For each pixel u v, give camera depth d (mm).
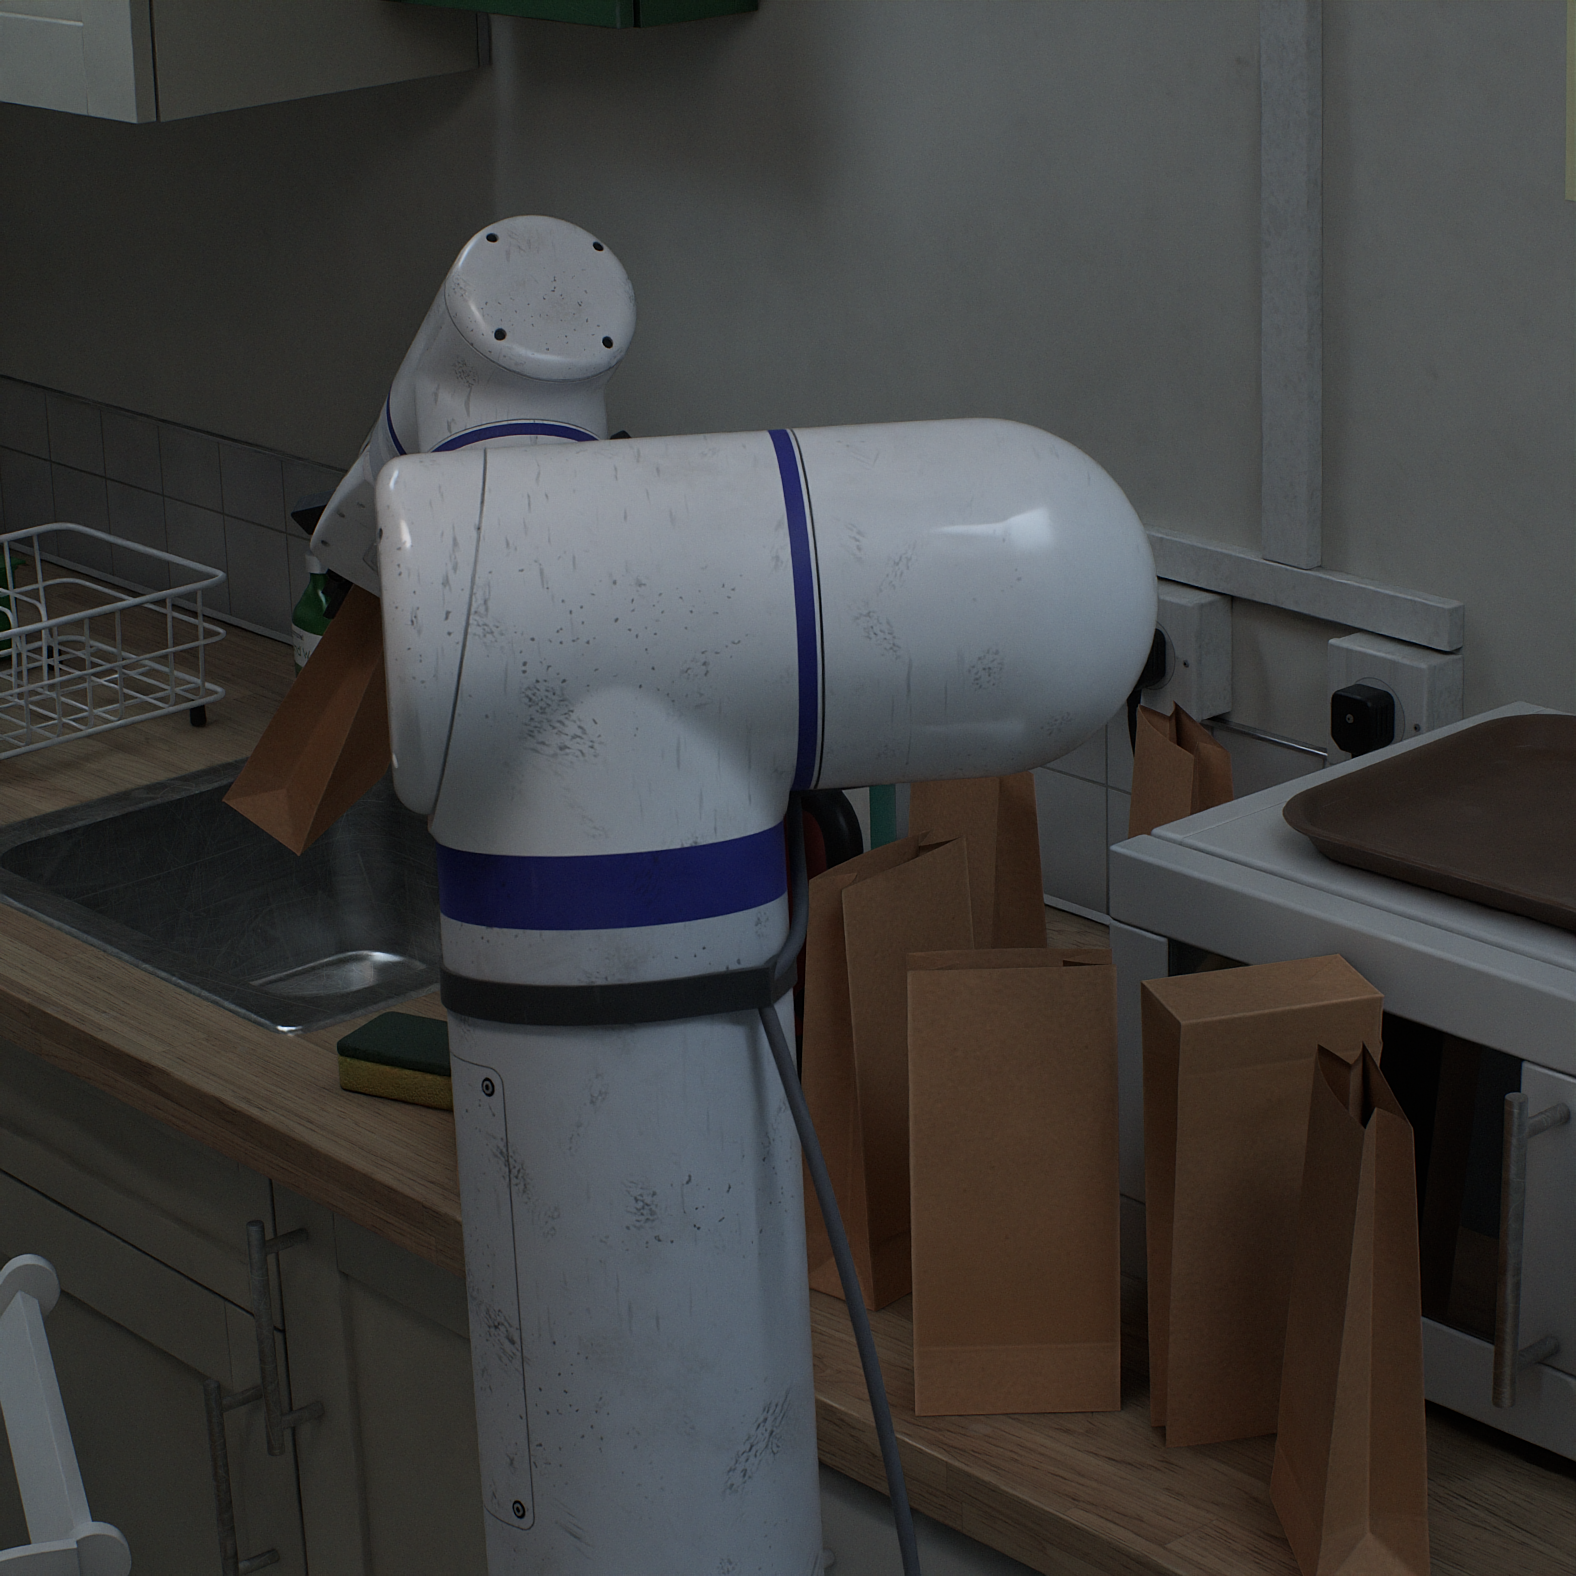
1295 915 2098
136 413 3671
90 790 3188
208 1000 2749
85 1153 2852
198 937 3198
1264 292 2564
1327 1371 1926
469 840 1463
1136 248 2663
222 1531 2727
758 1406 1492
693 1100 1462
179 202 3540
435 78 3208
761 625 1433
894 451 1464
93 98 2982
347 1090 2594
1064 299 2727
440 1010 2721
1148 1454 2096
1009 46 2707
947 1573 2155
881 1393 1471
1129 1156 2242
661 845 1445
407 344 3325
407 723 1432
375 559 2256
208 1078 2619
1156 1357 2111
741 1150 1475
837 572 1436
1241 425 2630
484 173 3188
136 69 2931
